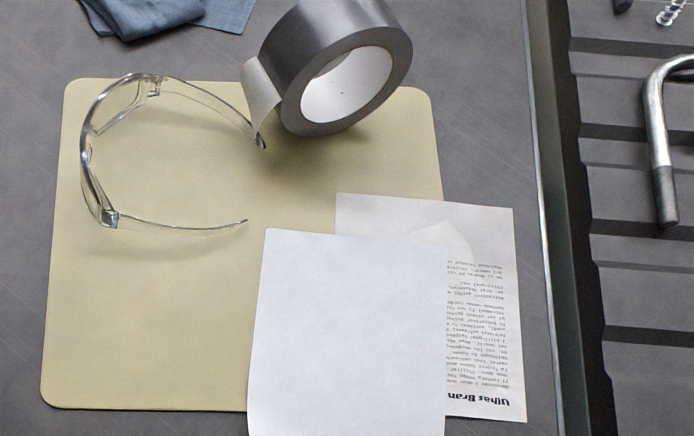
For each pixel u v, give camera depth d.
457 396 0.526
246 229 0.570
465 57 0.639
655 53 0.652
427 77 0.630
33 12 0.644
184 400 0.520
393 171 0.593
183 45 0.635
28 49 0.629
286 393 0.523
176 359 0.531
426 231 0.573
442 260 0.563
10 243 0.563
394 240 0.569
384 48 0.524
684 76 0.647
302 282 0.555
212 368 0.529
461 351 0.538
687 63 0.629
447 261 0.563
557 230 0.640
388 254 0.564
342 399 0.522
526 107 0.622
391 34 0.513
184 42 0.637
